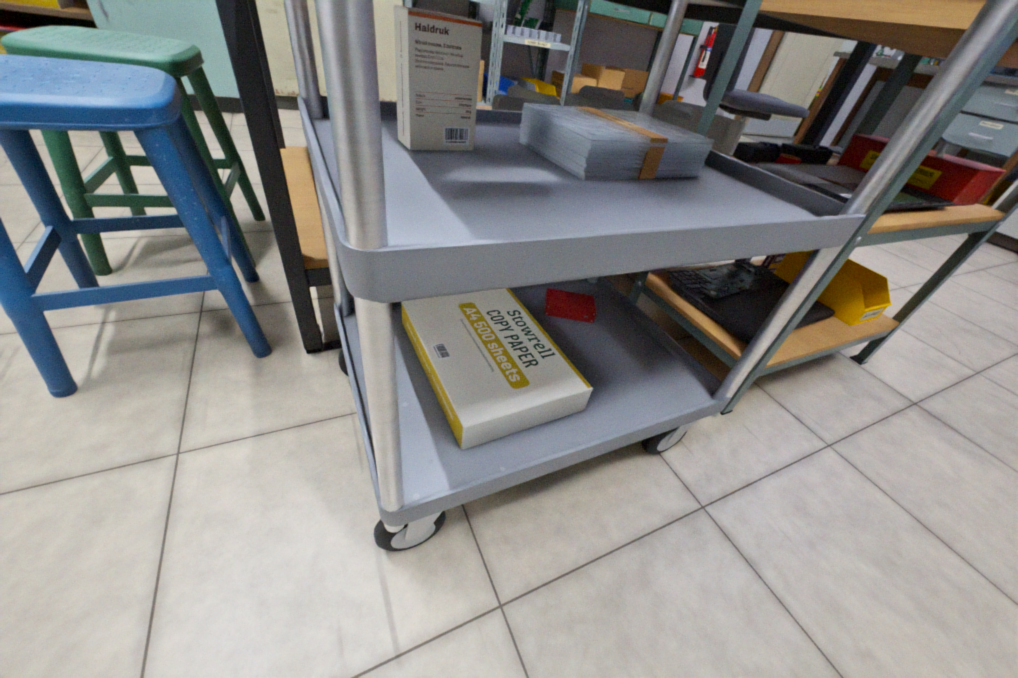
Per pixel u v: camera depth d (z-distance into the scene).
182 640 0.466
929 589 0.650
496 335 0.661
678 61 3.572
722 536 0.667
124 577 0.503
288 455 0.663
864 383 1.065
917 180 0.860
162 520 0.560
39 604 0.471
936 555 0.700
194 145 0.765
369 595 0.528
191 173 0.788
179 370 0.763
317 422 0.720
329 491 0.627
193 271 1.005
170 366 0.767
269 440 0.678
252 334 0.782
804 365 1.088
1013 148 2.158
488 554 0.590
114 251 1.020
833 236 0.467
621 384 0.692
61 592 0.483
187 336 0.833
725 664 0.528
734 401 0.869
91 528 0.539
